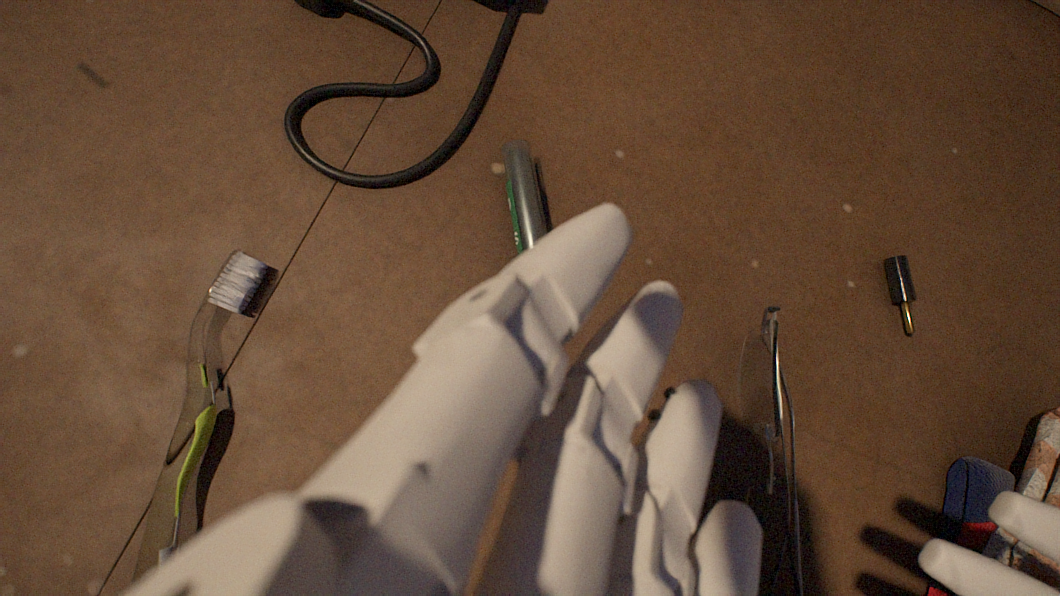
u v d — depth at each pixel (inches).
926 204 12.23
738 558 3.32
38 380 7.98
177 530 7.57
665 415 3.61
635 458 2.90
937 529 10.37
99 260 8.53
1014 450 11.15
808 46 12.64
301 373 8.74
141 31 9.53
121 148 8.99
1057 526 4.80
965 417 11.10
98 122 9.02
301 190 9.44
